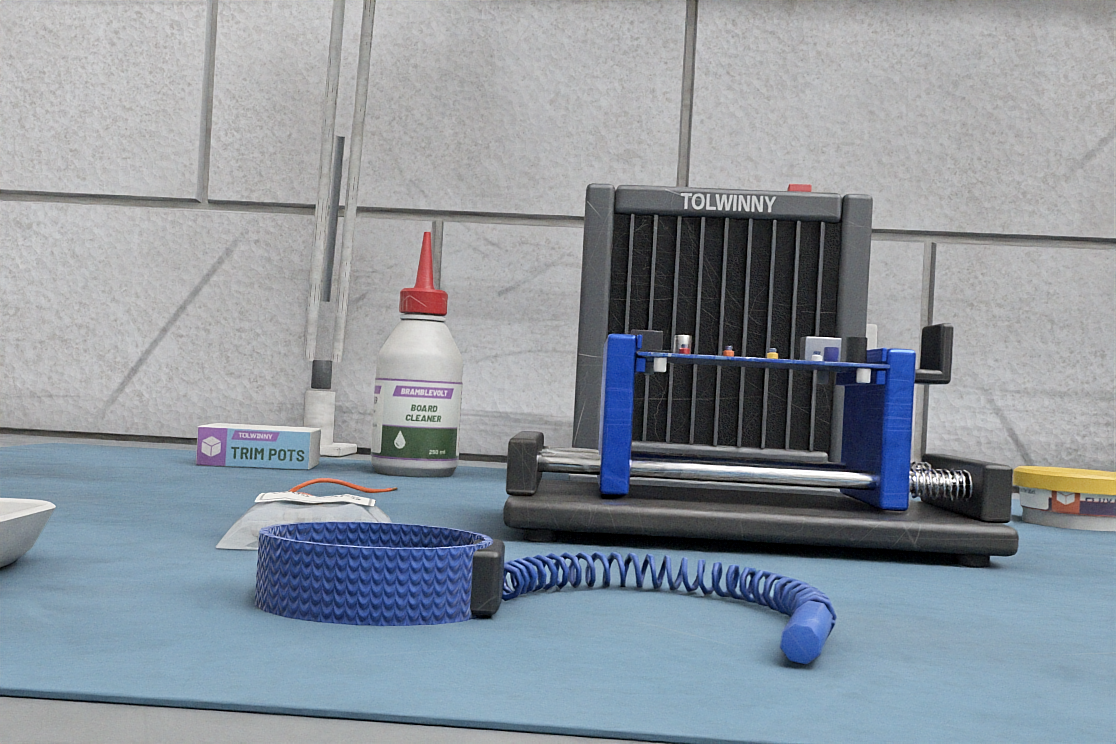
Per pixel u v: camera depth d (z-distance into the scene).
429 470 0.693
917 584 0.380
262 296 0.919
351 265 0.915
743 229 0.654
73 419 0.928
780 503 0.467
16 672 0.216
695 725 0.203
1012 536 0.424
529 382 0.904
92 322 0.928
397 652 0.246
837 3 0.892
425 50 0.914
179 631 0.255
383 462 0.695
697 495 0.483
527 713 0.205
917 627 0.306
